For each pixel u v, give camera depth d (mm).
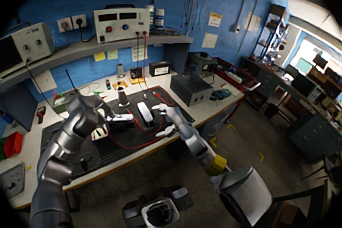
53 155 138
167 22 747
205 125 733
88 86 674
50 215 66
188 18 806
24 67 246
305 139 1210
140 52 817
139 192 923
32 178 228
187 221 766
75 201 697
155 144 465
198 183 1052
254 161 1261
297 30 2359
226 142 1452
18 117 287
